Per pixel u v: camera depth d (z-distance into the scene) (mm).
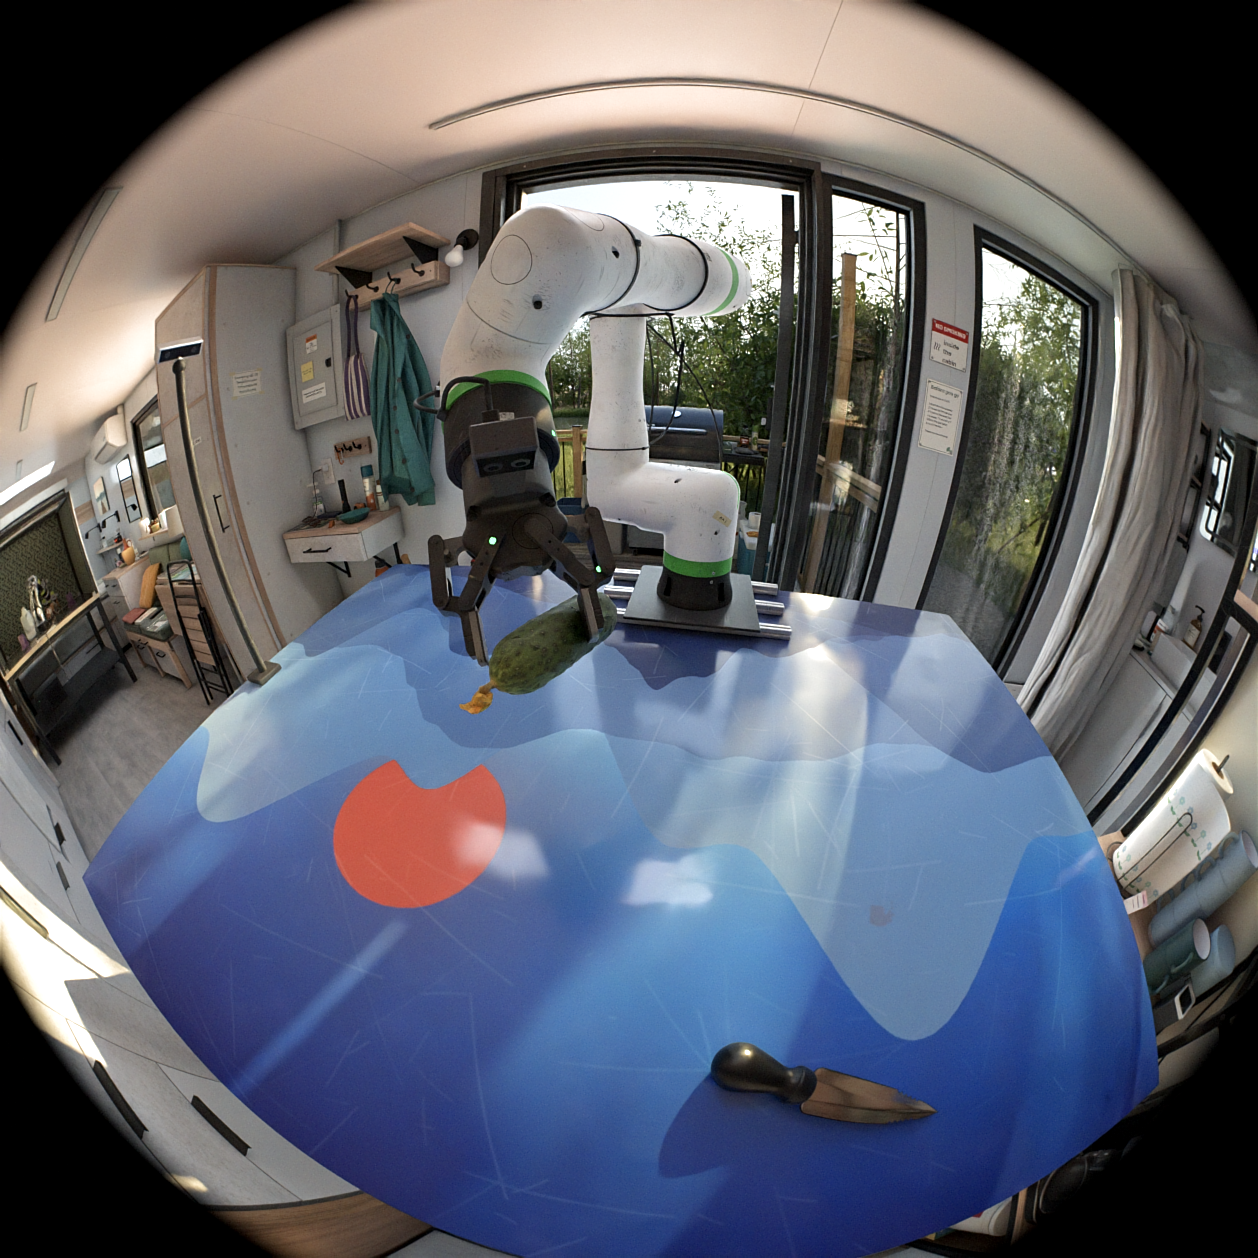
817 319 861
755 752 513
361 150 378
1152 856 252
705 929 324
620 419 673
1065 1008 150
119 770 1020
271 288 776
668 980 283
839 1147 130
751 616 758
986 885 312
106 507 1613
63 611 1039
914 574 1294
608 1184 124
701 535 698
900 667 671
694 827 422
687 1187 120
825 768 486
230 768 418
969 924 280
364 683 608
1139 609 669
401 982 255
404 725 535
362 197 631
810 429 1054
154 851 263
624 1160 144
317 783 430
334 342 988
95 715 1259
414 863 363
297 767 446
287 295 869
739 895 352
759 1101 183
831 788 458
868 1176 96
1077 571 862
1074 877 276
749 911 337
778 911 334
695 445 2660
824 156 538
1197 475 442
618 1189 120
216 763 419
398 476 1166
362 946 275
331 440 1296
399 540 1530
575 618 312
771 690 619
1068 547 1056
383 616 799
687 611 768
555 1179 125
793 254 864
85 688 1162
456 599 283
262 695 561
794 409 1099
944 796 428
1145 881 254
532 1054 221
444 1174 110
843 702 593
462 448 283
